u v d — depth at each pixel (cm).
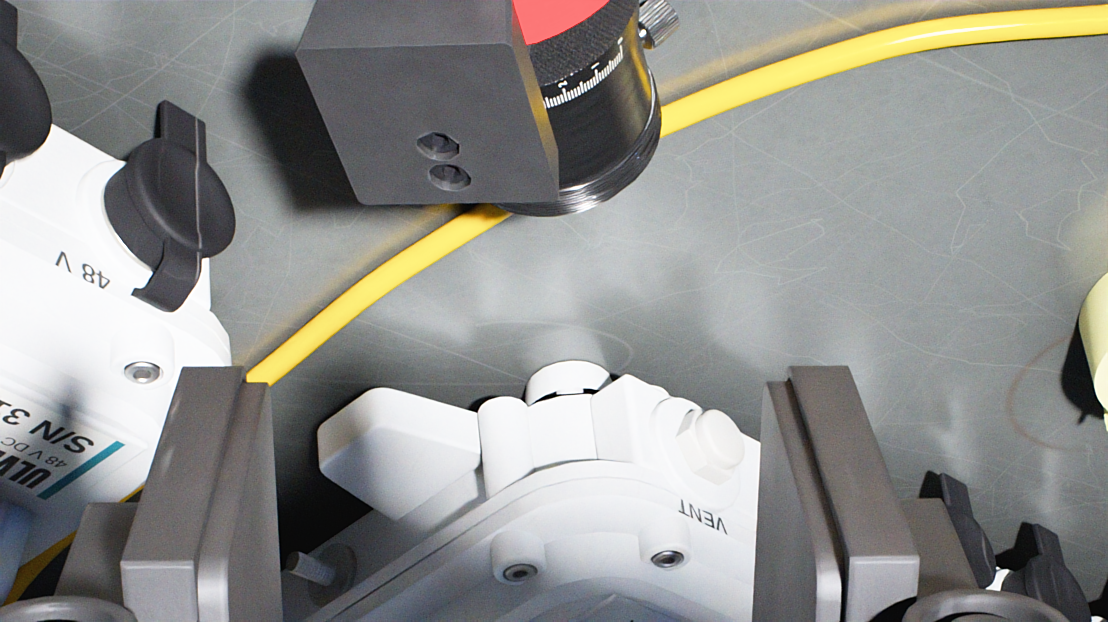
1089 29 49.1
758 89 49.5
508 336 56.7
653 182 52.5
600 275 55.1
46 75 47.3
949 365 60.1
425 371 57.5
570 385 57.4
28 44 46.5
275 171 50.6
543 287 55.2
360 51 36.3
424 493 58.1
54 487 47.9
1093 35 50.2
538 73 41.7
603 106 43.6
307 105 49.0
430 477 57.6
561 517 54.6
